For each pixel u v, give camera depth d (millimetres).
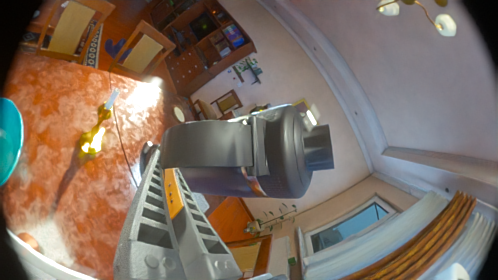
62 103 206
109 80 449
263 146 86
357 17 908
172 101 934
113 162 383
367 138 1996
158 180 70
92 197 260
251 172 80
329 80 2212
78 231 170
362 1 681
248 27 2428
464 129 313
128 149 470
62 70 188
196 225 64
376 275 493
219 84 2668
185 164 69
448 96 405
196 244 53
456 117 379
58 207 138
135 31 581
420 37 405
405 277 346
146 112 650
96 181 293
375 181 1945
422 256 344
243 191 109
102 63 989
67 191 183
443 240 267
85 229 194
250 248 782
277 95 2465
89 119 322
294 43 2288
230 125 76
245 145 79
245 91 2577
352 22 1030
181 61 2390
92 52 818
